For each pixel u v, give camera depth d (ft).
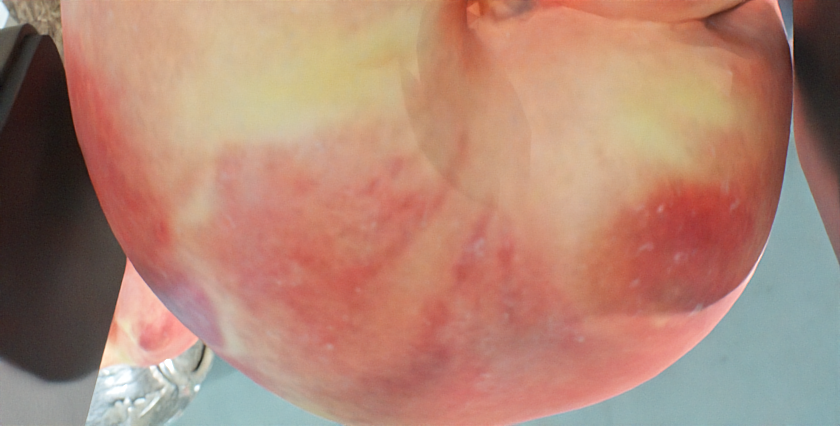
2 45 0.387
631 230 0.313
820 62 0.354
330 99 0.307
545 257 0.316
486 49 0.343
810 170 0.387
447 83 0.323
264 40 0.304
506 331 0.324
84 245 0.407
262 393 2.239
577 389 0.350
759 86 0.341
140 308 1.444
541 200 0.317
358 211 0.308
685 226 0.316
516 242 0.316
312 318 0.325
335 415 0.363
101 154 0.346
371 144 0.307
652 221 0.314
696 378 1.921
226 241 0.321
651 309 0.324
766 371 1.880
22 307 0.355
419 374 0.332
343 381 0.340
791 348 1.875
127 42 0.327
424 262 0.314
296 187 0.308
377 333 0.324
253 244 0.317
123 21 0.328
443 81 0.322
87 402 0.393
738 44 0.344
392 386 0.337
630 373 0.347
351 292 0.318
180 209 0.325
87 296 0.404
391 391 0.339
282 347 0.338
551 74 0.333
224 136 0.310
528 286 0.318
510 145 0.324
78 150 0.413
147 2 0.320
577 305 0.320
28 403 0.350
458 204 0.314
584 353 0.332
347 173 0.306
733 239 0.328
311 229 0.311
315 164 0.306
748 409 1.873
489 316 0.321
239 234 0.318
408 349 0.326
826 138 0.359
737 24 0.362
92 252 0.414
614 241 0.314
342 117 0.307
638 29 0.335
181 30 0.313
